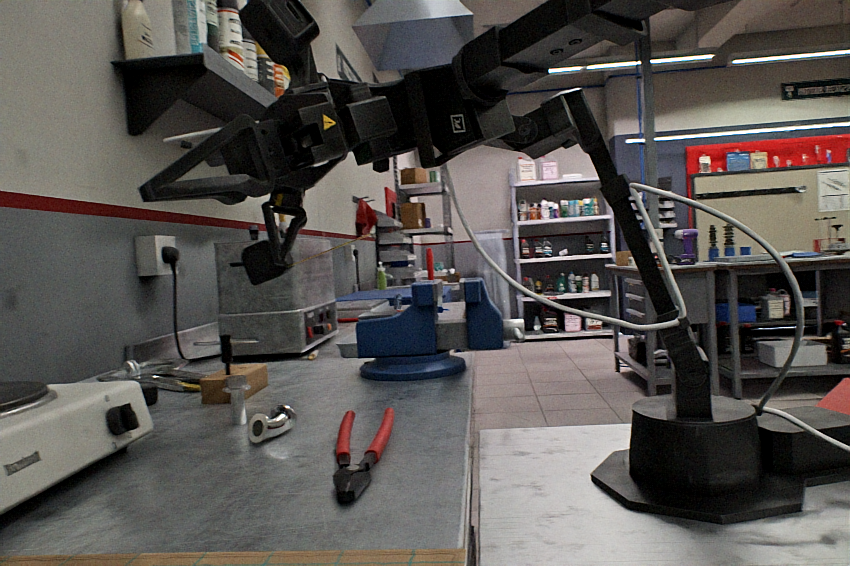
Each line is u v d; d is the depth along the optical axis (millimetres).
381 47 3258
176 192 410
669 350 644
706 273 4139
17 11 1039
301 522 451
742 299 7183
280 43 461
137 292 1347
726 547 540
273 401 855
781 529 566
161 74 1347
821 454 674
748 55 6297
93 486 557
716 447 624
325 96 408
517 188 7666
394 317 973
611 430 898
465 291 943
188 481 554
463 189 7778
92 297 1191
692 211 4682
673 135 7163
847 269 4294
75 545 437
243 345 1378
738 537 557
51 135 1103
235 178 418
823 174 4593
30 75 1060
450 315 2079
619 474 702
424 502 472
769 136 7074
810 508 605
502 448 849
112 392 634
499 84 430
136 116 1356
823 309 5132
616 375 5176
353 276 3622
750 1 5398
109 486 554
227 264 1372
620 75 7140
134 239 1348
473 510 2665
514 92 7631
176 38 1320
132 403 622
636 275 4403
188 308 1575
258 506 486
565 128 665
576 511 633
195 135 781
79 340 1145
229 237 1861
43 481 512
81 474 593
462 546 423
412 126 494
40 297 1051
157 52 1498
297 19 457
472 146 467
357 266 3438
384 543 409
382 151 479
